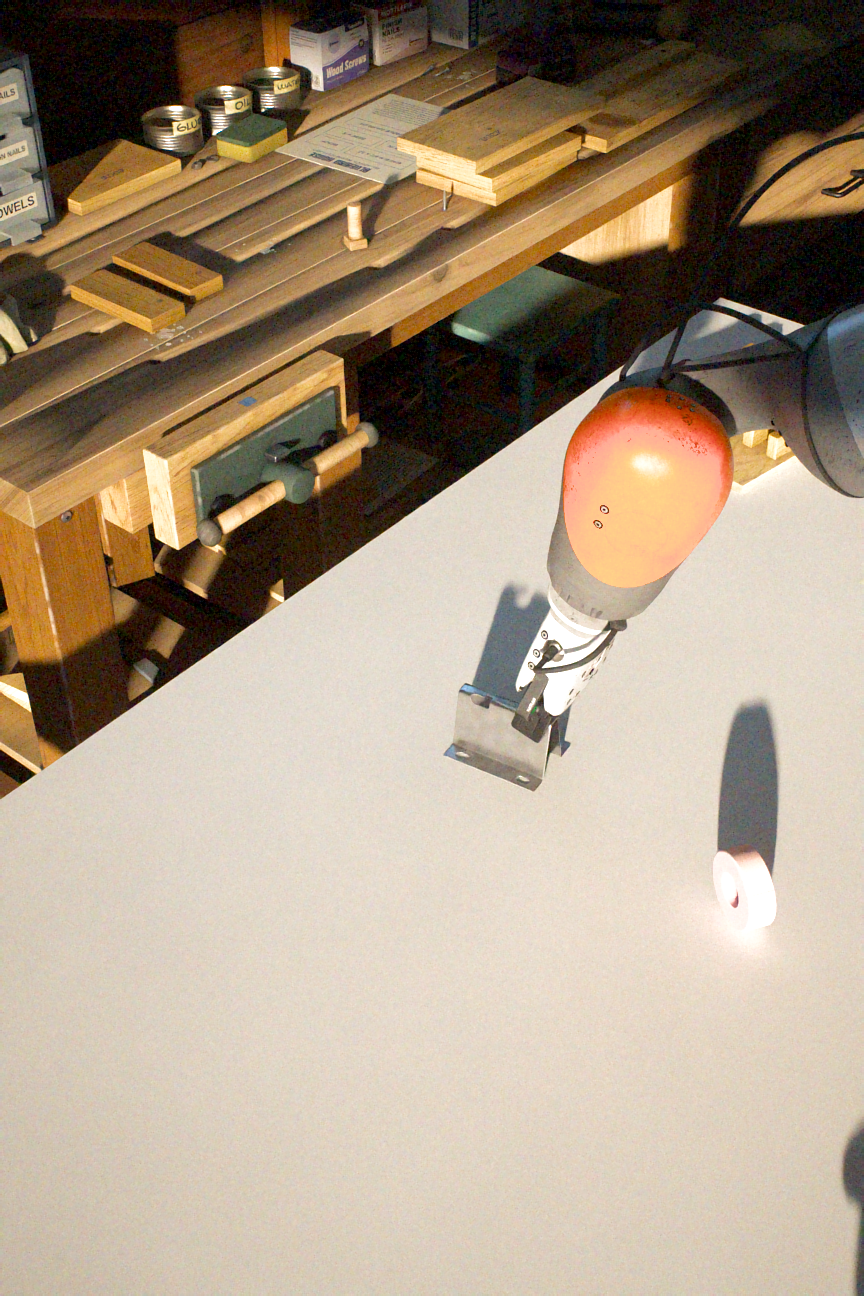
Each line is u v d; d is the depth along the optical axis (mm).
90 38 2407
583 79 2586
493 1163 1185
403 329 2148
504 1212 1154
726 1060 1253
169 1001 1304
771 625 1676
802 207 2944
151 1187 1172
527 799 1480
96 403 1809
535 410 3054
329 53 2529
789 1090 1231
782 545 1787
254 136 2331
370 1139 1202
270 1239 1139
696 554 1776
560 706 1390
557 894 1389
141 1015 1293
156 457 1726
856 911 1370
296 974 1324
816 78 2677
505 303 2820
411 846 1435
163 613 2622
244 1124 1213
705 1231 1140
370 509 2799
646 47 2699
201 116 2357
